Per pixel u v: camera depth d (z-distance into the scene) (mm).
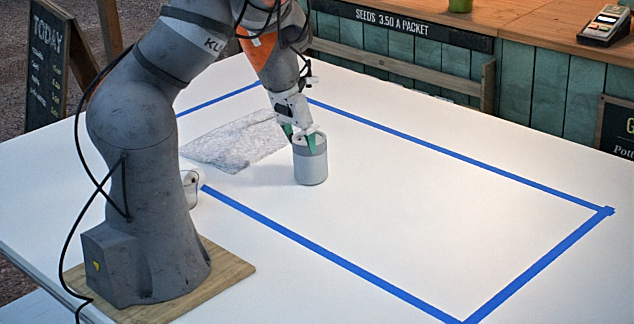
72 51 3785
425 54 2964
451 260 1852
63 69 3503
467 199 2076
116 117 1582
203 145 2400
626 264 1807
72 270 1863
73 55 3814
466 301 1722
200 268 1794
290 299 1757
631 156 2529
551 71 2631
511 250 1874
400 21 2967
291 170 2252
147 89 1633
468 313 1688
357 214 2039
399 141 2371
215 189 2181
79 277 1838
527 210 2018
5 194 2212
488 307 1701
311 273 1835
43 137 2508
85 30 5715
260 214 2061
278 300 1756
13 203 2168
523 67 2696
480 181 2151
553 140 2330
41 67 3750
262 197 2133
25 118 3976
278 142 2393
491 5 2872
